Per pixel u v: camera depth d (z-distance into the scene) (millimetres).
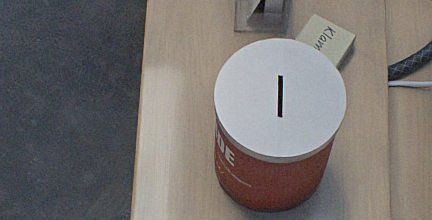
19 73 2130
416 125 1093
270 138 723
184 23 898
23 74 2129
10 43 2157
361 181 843
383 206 835
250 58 747
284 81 740
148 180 840
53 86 2119
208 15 901
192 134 857
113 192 2031
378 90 876
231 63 745
